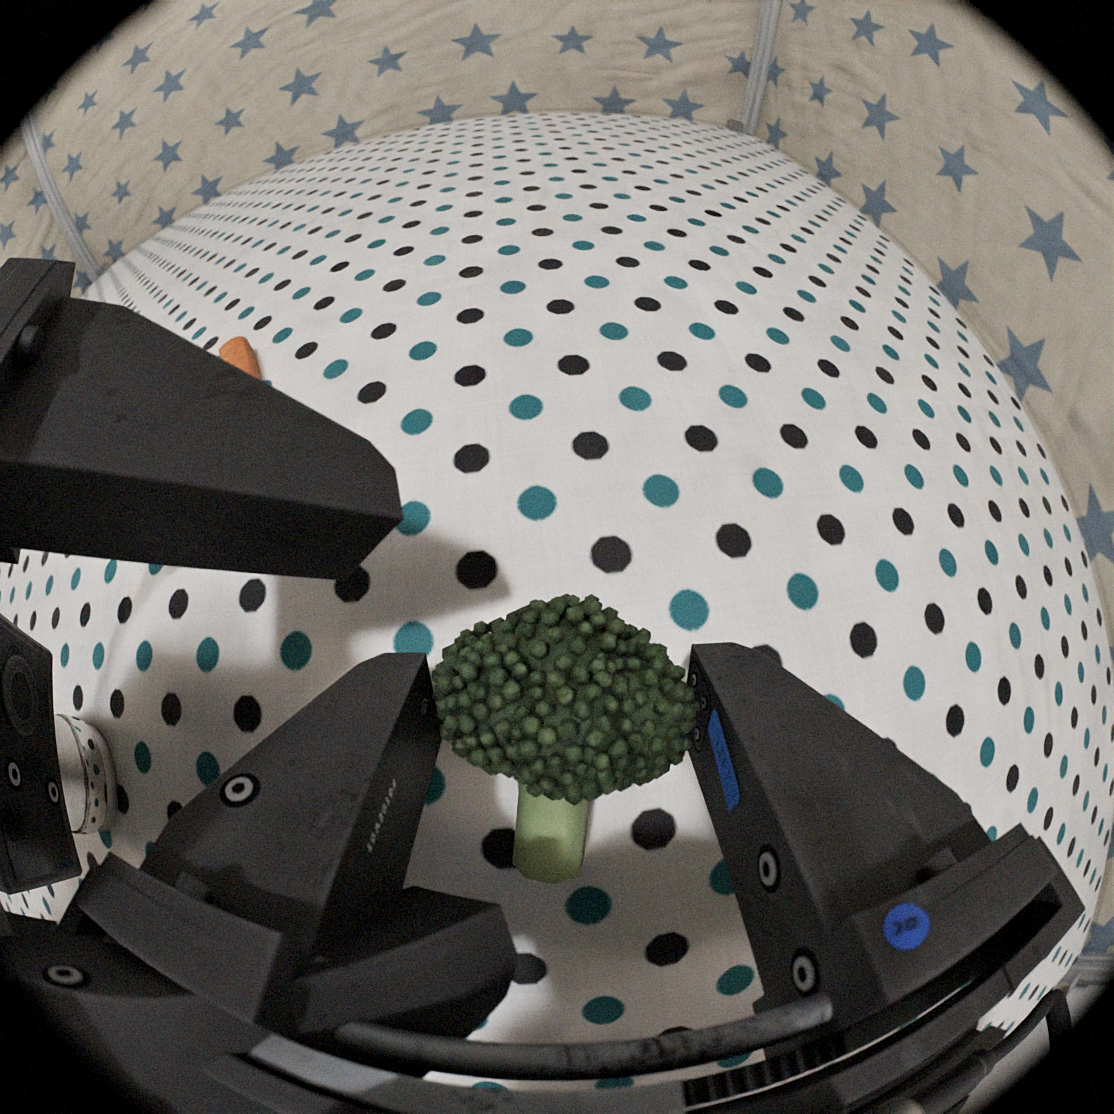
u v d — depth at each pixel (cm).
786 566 13.6
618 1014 8.2
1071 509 15.1
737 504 14.4
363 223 23.1
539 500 14.4
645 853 10.4
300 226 24.3
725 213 23.6
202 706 11.6
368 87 28.3
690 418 15.8
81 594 12.9
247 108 23.7
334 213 24.6
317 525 6.3
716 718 7.9
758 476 14.9
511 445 15.2
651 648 8.8
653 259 20.2
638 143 30.6
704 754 8.6
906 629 12.7
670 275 19.6
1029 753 10.2
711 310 18.5
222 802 5.0
